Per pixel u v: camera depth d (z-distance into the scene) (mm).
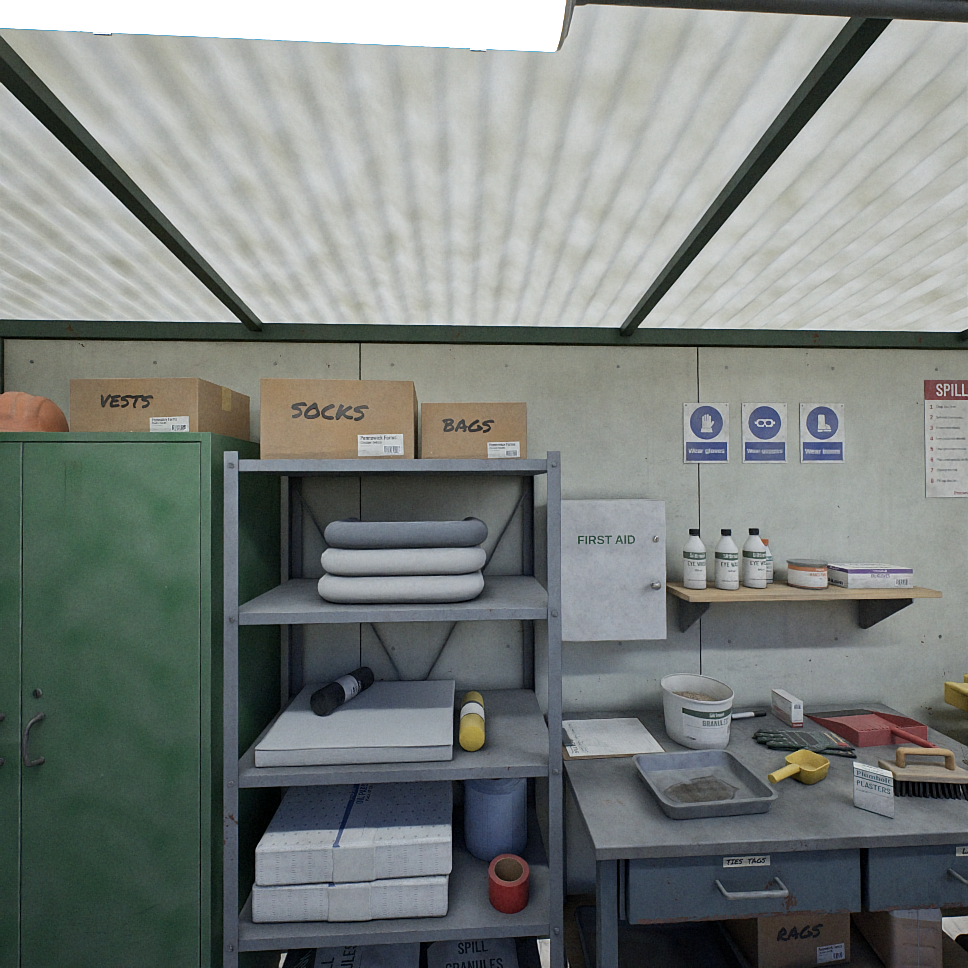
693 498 1685
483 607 1187
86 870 1133
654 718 1606
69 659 1136
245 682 1339
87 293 1443
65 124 806
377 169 973
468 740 1236
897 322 1691
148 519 1149
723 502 1690
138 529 1147
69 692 1135
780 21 688
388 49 728
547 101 820
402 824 1248
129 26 561
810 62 753
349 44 728
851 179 1001
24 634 1131
